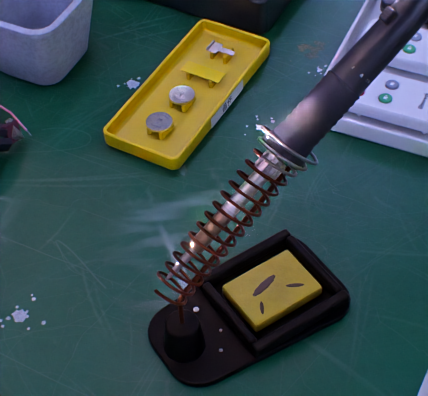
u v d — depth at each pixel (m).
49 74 0.739
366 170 0.684
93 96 0.748
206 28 0.789
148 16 0.812
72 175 0.692
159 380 0.577
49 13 0.784
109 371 0.582
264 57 0.762
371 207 0.661
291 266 0.612
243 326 0.583
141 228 0.656
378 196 0.667
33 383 0.579
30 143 0.716
